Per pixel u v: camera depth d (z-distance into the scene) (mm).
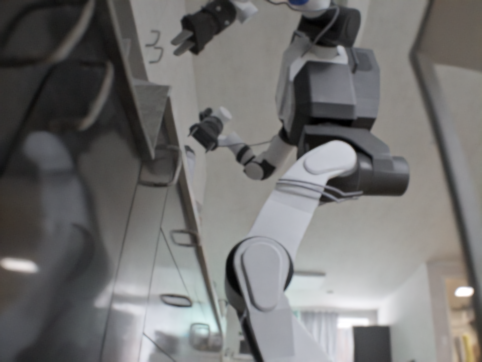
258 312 721
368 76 1109
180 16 1968
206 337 1753
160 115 738
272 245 799
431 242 4486
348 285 5837
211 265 5431
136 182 654
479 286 221
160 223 834
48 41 335
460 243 251
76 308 427
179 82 2083
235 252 804
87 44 422
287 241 852
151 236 764
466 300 6467
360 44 2287
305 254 4924
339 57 1081
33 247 335
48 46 337
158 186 772
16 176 304
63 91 378
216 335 2259
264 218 878
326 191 985
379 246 4631
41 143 343
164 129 828
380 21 2130
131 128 614
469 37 324
